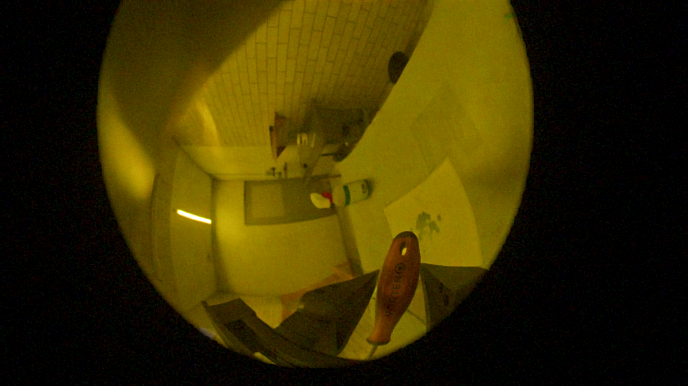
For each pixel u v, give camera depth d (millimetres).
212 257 1603
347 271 2091
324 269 2086
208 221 1889
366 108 1658
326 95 1495
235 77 1094
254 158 2186
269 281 1712
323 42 1057
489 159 100
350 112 1797
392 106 377
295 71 1206
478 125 132
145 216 463
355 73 1350
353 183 469
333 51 1133
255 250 2055
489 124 107
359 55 1202
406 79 319
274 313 924
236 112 1386
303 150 1979
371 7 881
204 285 897
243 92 1230
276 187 3045
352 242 2171
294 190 3090
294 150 2222
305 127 1810
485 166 107
